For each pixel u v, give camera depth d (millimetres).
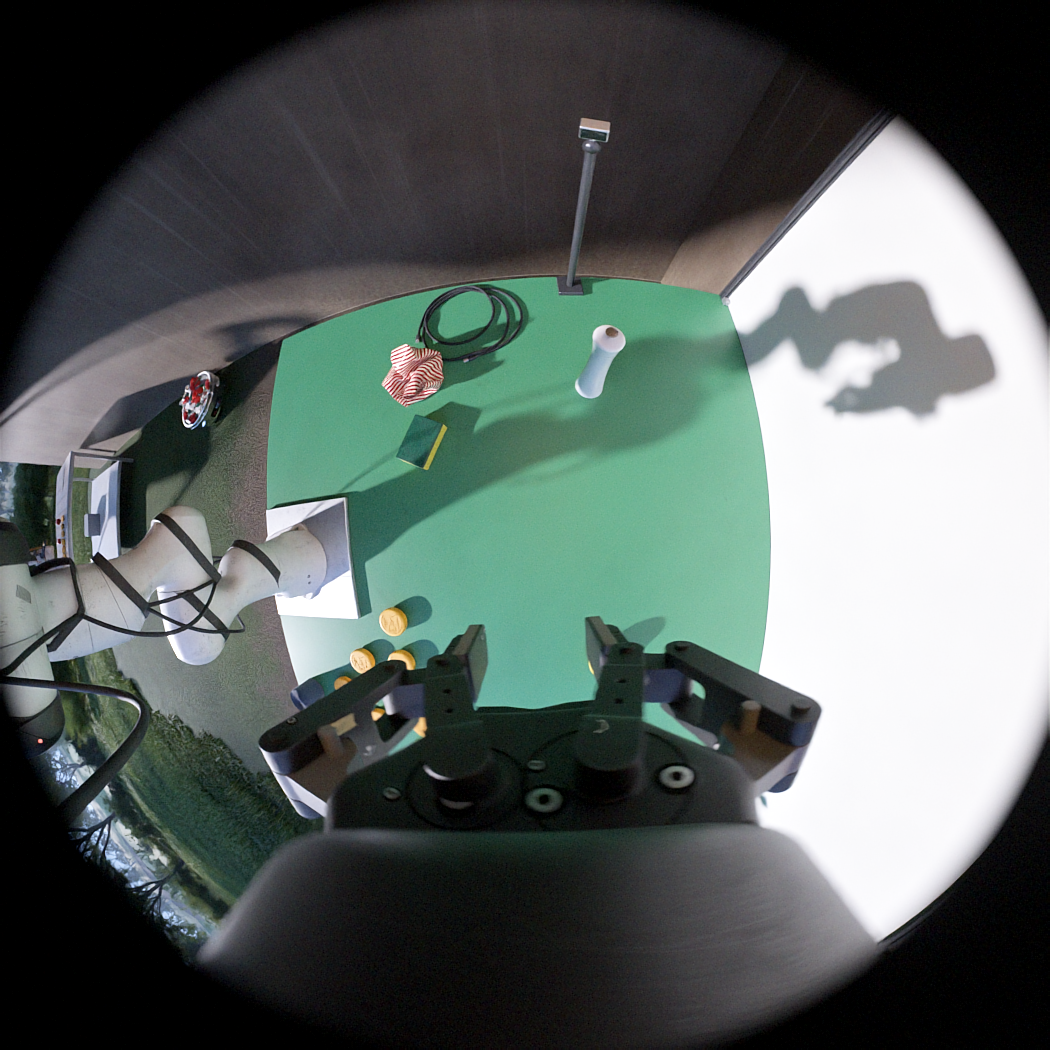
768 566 610
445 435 601
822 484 424
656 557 610
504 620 617
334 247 807
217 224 342
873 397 260
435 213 785
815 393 395
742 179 408
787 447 514
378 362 593
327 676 627
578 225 378
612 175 615
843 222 146
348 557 598
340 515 594
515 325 589
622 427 599
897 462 239
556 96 272
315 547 578
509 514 607
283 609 605
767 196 372
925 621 182
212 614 281
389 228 807
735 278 490
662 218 811
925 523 194
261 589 408
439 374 581
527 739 56
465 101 274
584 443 601
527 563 611
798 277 319
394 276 1137
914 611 207
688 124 296
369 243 860
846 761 263
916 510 210
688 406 595
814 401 404
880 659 261
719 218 632
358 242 831
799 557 506
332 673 626
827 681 381
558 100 289
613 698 61
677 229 860
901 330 157
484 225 902
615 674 72
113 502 1118
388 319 588
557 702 625
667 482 603
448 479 605
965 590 114
